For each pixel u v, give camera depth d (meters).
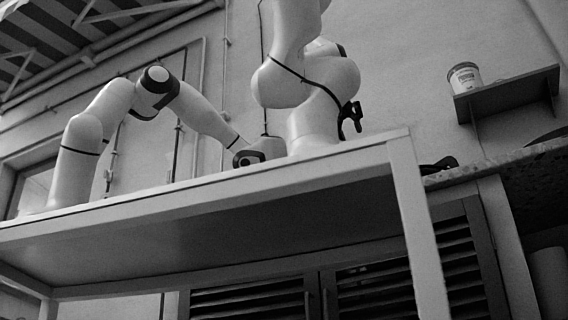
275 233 0.941
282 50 1.031
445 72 1.794
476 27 1.825
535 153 0.951
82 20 2.891
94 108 1.354
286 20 1.018
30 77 3.528
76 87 3.269
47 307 1.242
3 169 3.364
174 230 0.938
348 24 2.223
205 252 1.026
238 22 2.687
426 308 0.526
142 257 1.061
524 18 1.718
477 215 0.963
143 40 3.087
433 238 0.570
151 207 0.811
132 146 2.560
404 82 1.875
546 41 1.612
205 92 2.489
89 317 2.051
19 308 4.146
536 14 1.672
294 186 0.721
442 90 1.759
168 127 2.489
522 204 1.137
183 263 1.083
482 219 0.953
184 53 2.792
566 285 0.927
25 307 4.212
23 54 3.247
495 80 1.565
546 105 1.489
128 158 2.521
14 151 3.269
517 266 0.878
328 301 1.040
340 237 0.955
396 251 0.930
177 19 2.941
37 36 3.084
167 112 2.563
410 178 0.631
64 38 3.154
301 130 0.941
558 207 1.155
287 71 1.033
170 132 2.458
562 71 1.515
